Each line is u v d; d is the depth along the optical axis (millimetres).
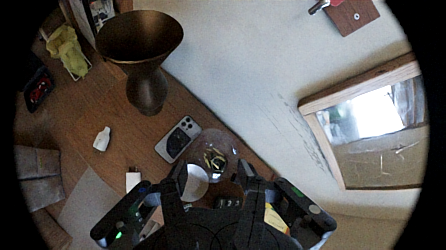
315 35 111
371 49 68
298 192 71
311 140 259
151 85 203
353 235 290
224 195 381
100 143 225
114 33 108
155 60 119
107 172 244
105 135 238
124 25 114
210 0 143
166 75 374
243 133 424
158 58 117
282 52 162
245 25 158
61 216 457
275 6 111
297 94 202
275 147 374
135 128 305
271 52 173
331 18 76
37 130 465
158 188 84
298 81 183
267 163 492
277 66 186
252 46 183
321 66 138
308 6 87
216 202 342
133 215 56
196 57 274
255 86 249
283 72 188
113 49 117
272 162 460
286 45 149
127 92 210
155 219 273
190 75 343
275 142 355
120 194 248
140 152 299
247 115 340
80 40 794
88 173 760
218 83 307
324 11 77
